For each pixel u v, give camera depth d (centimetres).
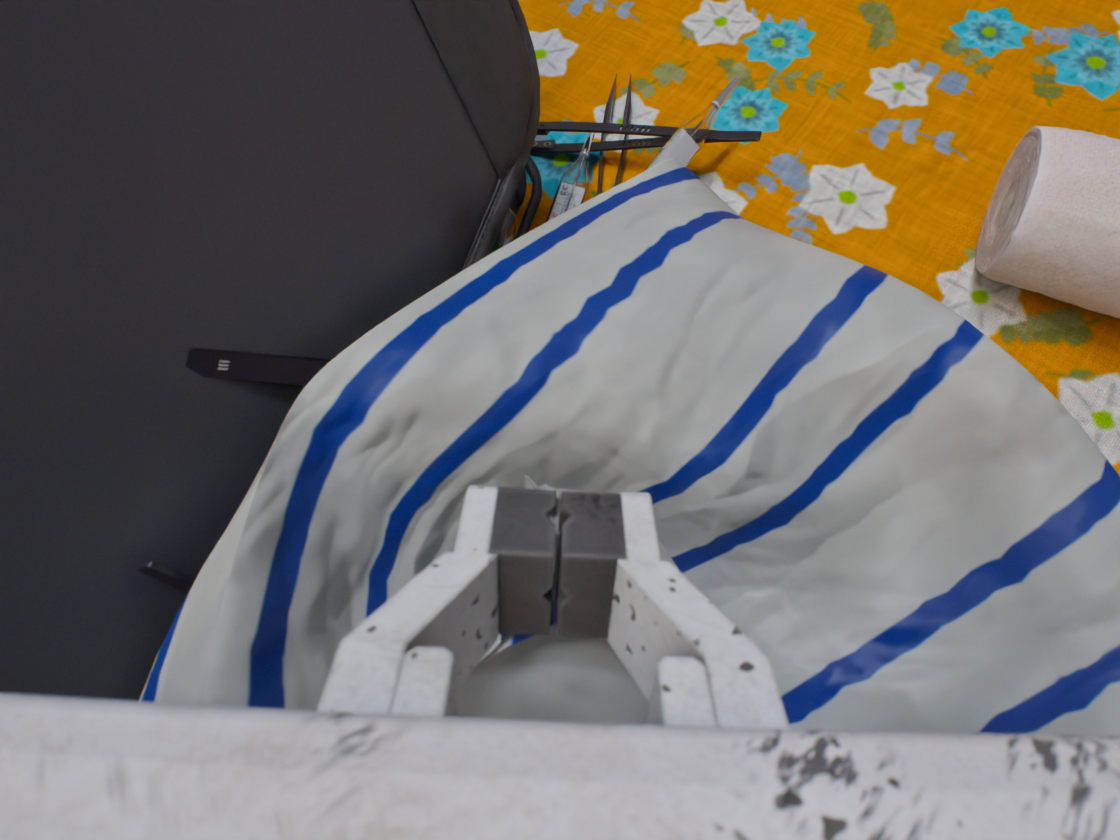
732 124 29.9
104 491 12.7
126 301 12.7
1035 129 22.1
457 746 5.9
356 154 17.2
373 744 5.9
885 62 30.0
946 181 27.2
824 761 6.0
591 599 9.7
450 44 19.6
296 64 15.3
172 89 12.9
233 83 14.0
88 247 11.9
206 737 5.9
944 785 5.8
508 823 5.4
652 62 32.1
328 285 16.9
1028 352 24.0
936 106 28.7
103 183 12.0
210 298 14.2
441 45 19.3
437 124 19.8
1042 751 6.1
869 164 28.1
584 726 6.3
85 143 11.7
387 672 7.4
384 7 17.4
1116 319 24.0
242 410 15.2
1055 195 20.5
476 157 21.6
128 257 12.6
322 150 16.2
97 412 12.4
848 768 5.9
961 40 29.9
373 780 5.6
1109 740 6.3
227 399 14.8
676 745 6.1
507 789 5.6
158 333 13.3
